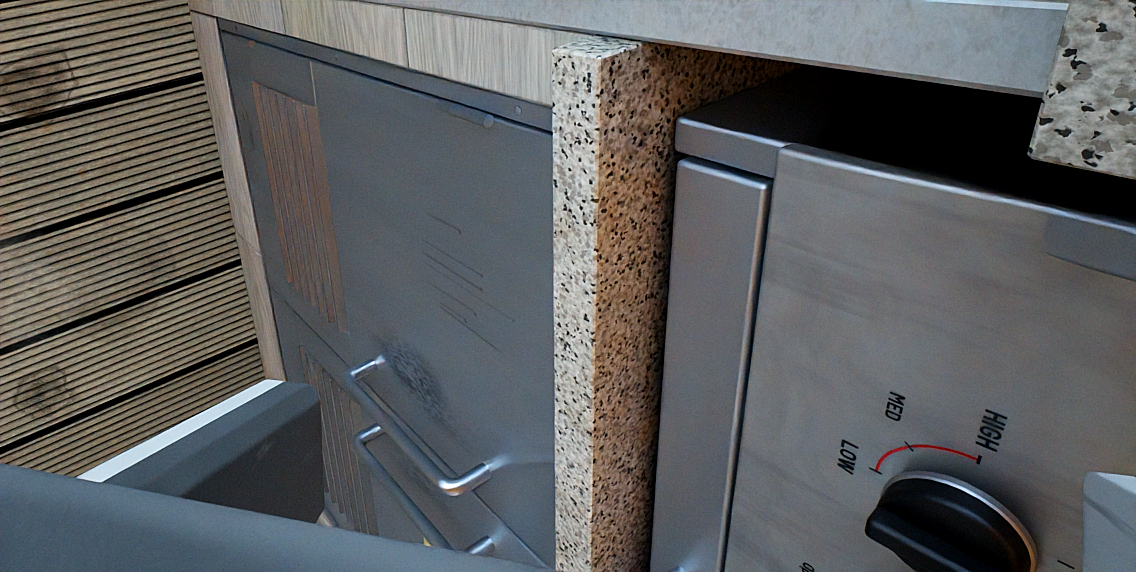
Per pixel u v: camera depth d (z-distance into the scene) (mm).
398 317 664
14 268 939
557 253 387
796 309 324
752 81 386
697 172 352
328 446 975
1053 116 191
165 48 954
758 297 348
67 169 935
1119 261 228
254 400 94
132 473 68
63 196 944
